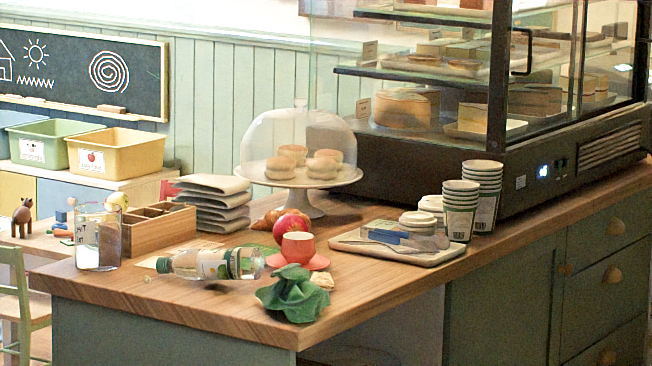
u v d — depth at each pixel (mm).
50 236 5166
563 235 3820
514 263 3598
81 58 6413
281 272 2842
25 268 5133
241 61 6007
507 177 3548
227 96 6071
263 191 6056
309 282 2854
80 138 6148
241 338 2853
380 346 3443
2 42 6634
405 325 3399
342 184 3501
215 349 2916
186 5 6103
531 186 3668
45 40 6502
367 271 3171
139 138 6254
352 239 3405
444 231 3505
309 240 3141
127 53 6277
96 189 5984
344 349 3420
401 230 3435
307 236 3185
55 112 6569
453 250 3337
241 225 3455
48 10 6478
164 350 2984
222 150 6129
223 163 6137
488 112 3526
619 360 4274
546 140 3707
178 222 3335
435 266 3221
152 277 3088
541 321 3799
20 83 6619
